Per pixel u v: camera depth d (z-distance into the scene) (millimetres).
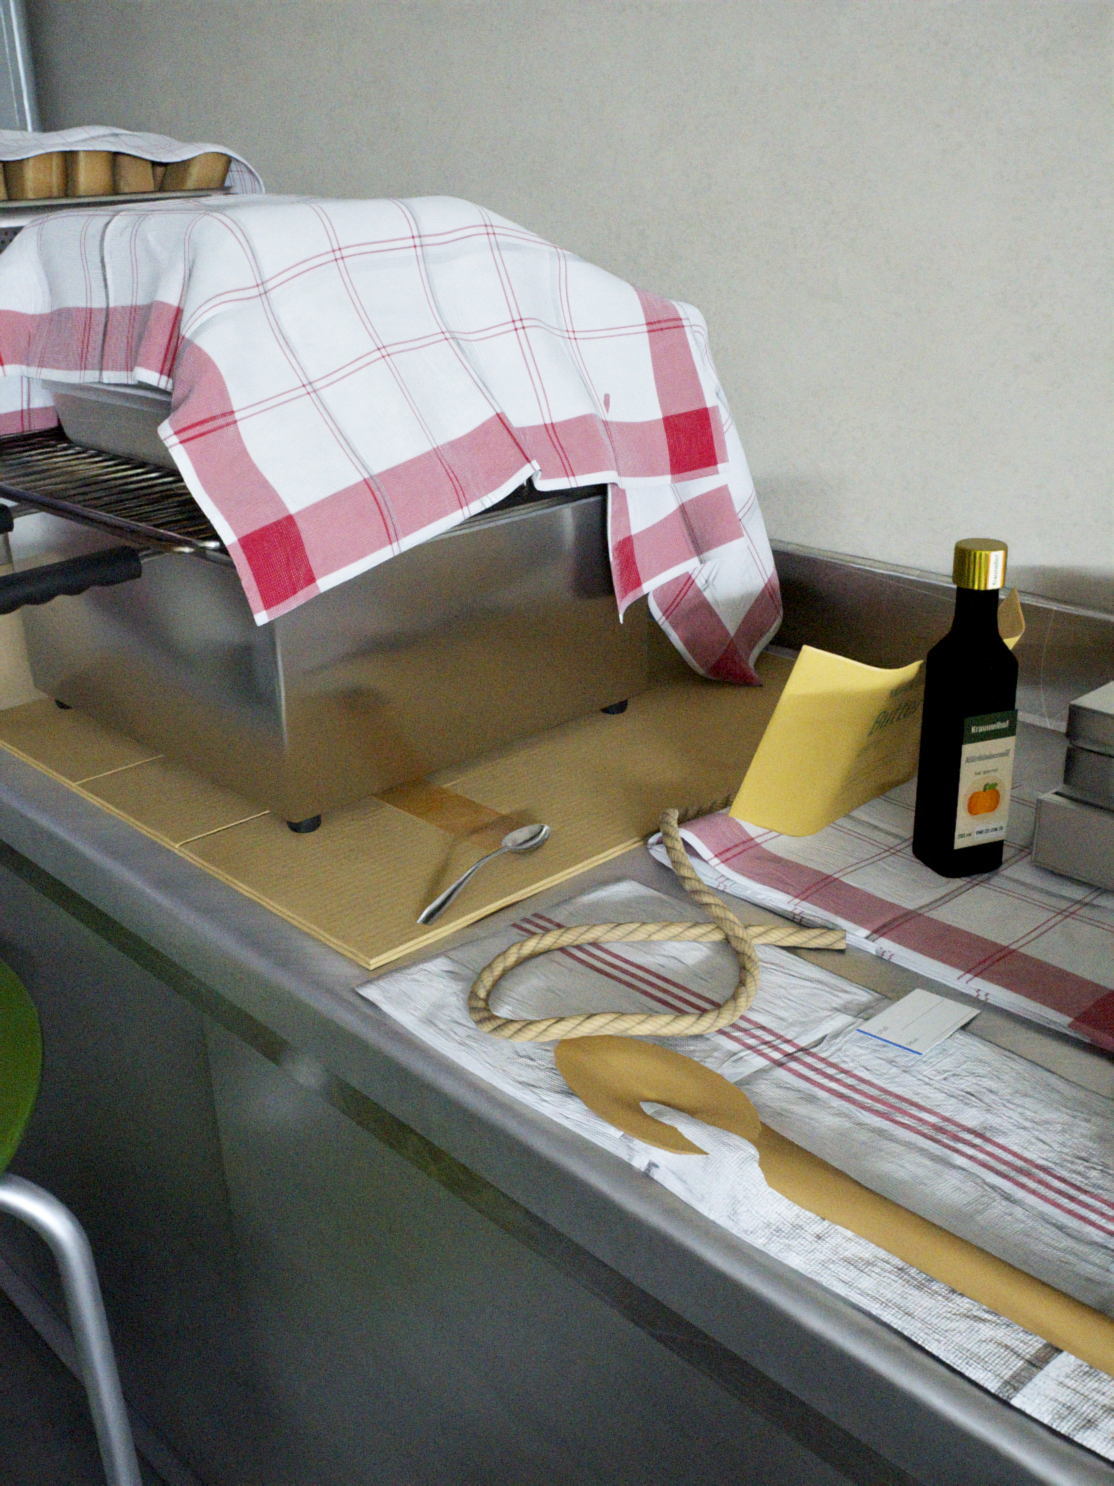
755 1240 639
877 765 1005
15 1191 1020
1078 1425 542
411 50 1543
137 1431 1436
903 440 1239
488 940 888
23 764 1176
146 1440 1426
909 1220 618
